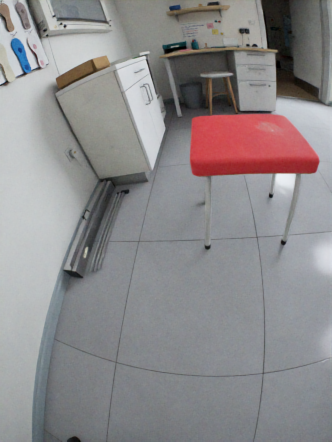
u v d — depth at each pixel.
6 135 0.521
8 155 0.553
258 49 1.074
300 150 0.439
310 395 0.332
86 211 1.084
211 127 0.600
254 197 0.982
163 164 1.346
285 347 0.506
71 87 0.720
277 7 2.327
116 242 1.000
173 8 1.045
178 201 1.084
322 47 1.149
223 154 0.487
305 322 0.538
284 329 0.553
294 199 0.575
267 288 0.679
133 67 0.840
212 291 0.734
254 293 0.683
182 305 0.725
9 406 0.268
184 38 1.499
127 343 0.658
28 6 0.276
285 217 0.858
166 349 0.620
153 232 0.988
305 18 1.034
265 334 0.566
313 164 0.418
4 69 0.370
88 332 0.709
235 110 1.671
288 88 2.263
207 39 1.480
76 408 0.454
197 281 0.777
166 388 0.512
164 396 0.490
